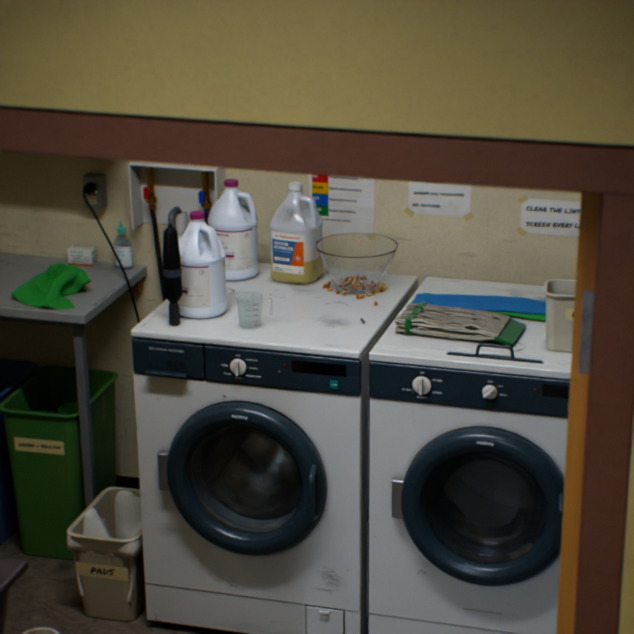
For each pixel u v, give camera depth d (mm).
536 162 1891
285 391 4773
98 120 2016
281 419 4781
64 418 5413
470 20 1851
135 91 1990
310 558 4968
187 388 4856
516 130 1884
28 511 5600
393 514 4800
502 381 4575
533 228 5253
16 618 5293
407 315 4798
